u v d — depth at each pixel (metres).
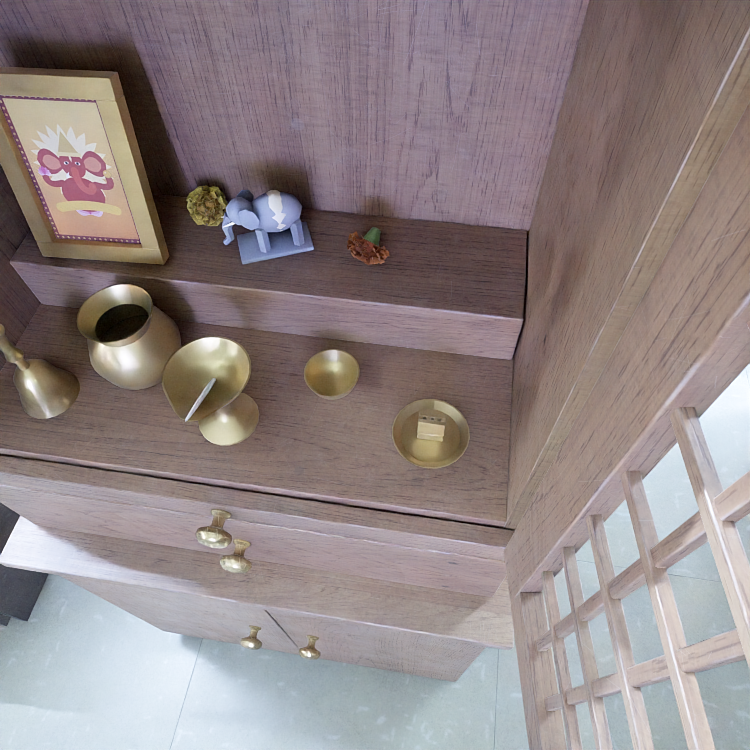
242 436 0.580
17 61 0.559
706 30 0.203
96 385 0.619
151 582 0.706
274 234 0.626
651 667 0.250
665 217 0.230
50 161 0.550
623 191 0.282
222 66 0.531
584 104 0.409
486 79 0.503
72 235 0.605
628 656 0.279
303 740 1.146
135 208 0.566
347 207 0.646
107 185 0.561
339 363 0.619
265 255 0.610
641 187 0.255
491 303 0.579
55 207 0.584
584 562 1.317
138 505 0.605
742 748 1.127
